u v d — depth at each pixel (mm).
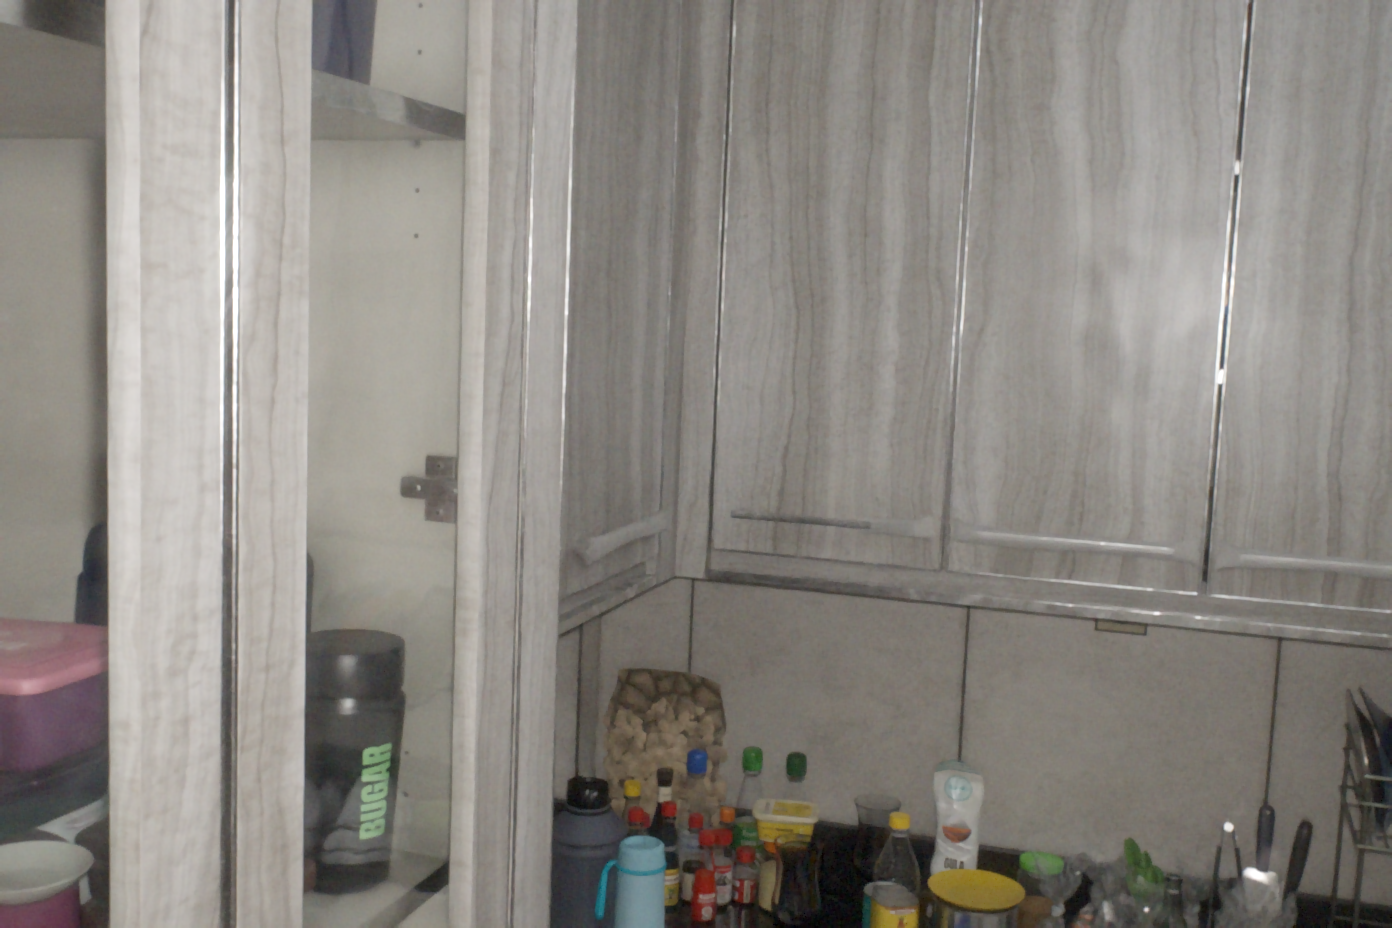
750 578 2242
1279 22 1936
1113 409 2048
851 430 2168
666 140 2093
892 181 2115
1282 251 1961
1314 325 1957
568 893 2231
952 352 2111
